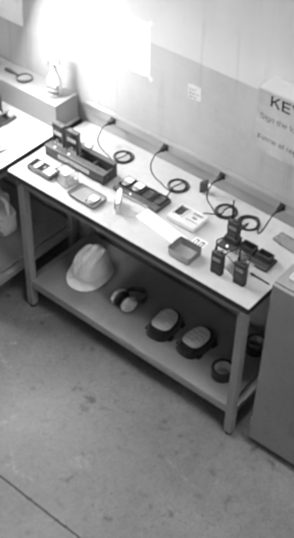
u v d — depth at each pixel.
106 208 4.326
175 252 4.056
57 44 4.676
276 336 3.930
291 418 4.157
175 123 4.423
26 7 4.678
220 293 3.946
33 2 4.623
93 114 4.784
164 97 4.377
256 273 4.035
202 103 4.236
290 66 3.789
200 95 4.216
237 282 3.970
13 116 4.820
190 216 4.249
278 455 4.445
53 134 4.551
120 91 4.556
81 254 4.948
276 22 3.713
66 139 4.505
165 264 4.087
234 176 4.317
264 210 4.338
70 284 4.961
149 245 4.150
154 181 4.475
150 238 4.183
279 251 4.138
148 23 4.185
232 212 4.048
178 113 4.373
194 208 4.337
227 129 4.220
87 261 4.913
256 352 4.603
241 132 4.172
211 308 4.864
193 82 4.202
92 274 4.922
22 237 4.810
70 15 4.497
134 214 4.299
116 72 4.502
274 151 3.939
